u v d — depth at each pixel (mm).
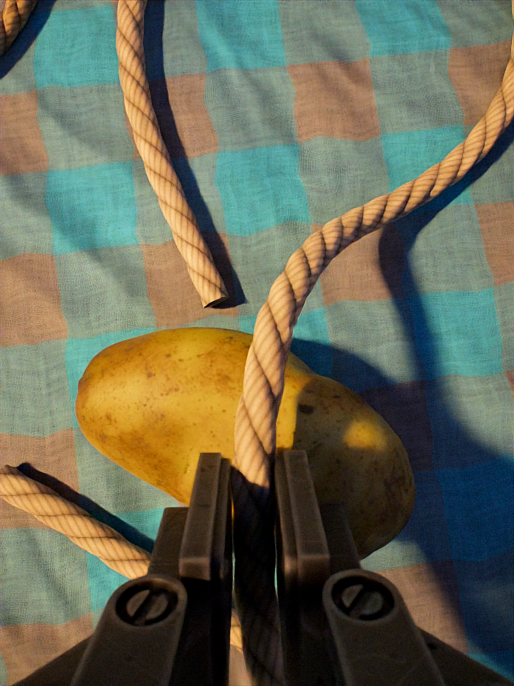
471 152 186
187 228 180
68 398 182
